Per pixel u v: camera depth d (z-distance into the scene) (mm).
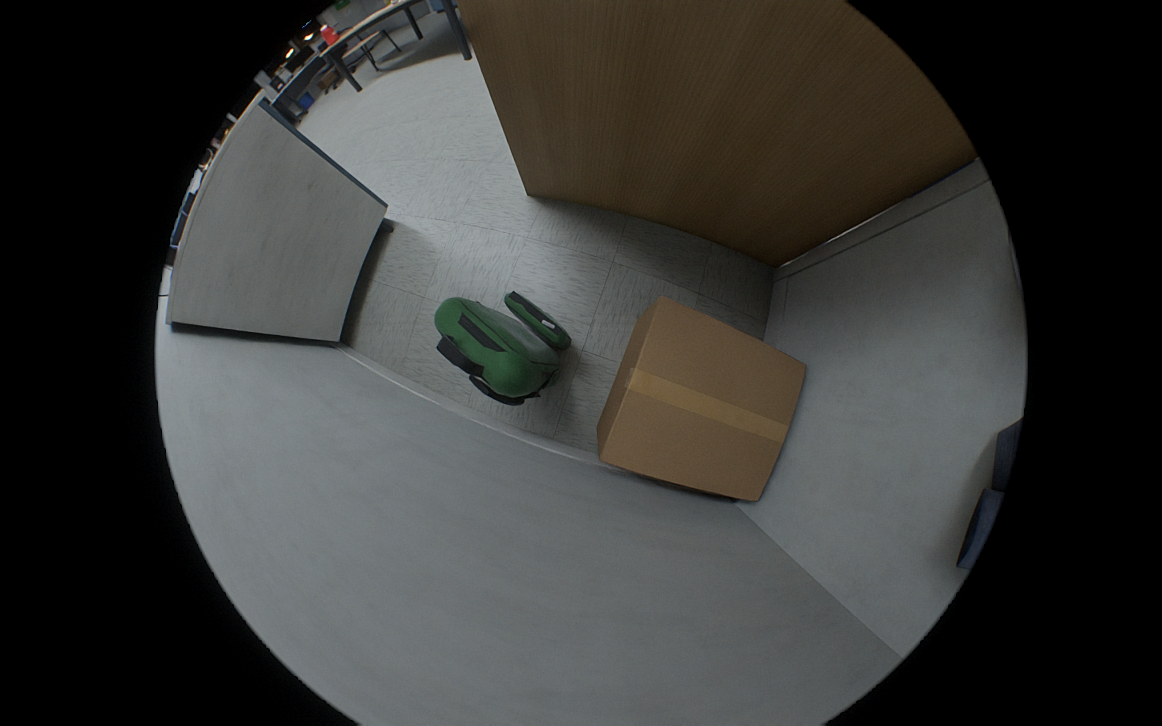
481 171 862
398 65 925
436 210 856
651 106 378
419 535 239
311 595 66
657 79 304
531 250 849
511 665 115
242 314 276
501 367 444
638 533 427
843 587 196
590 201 815
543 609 202
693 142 445
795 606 209
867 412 340
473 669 96
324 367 538
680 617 218
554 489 516
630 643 171
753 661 121
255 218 224
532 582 242
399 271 848
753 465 529
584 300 843
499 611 179
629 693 99
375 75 927
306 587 68
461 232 852
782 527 450
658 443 531
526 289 845
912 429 213
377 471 311
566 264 848
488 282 845
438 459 446
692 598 258
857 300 426
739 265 850
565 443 828
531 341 585
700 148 456
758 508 568
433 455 451
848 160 268
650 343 538
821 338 547
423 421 580
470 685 77
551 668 123
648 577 301
